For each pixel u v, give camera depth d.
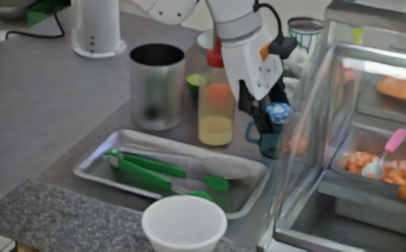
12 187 1.321
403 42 2.710
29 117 1.528
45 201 1.168
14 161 1.391
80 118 1.531
